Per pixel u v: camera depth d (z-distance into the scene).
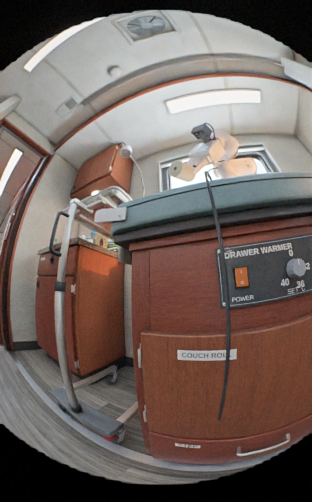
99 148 1.247
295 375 0.100
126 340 0.917
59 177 1.244
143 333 0.228
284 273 0.182
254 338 0.161
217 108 0.830
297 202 0.181
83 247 0.741
